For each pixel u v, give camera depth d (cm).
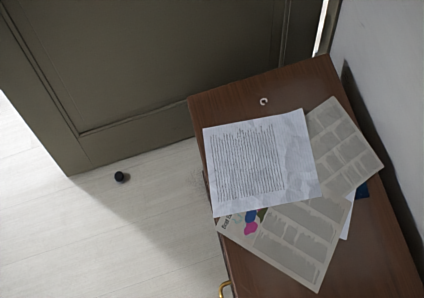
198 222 159.1
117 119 148.7
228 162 112.4
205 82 146.8
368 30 111.0
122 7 110.8
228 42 134.3
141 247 156.3
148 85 138.8
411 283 99.1
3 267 155.1
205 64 139.3
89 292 150.8
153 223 159.6
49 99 129.0
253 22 130.5
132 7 111.8
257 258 102.9
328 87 120.1
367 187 108.5
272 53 146.2
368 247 102.8
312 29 141.3
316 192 108.0
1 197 165.7
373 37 109.2
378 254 102.0
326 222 105.2
